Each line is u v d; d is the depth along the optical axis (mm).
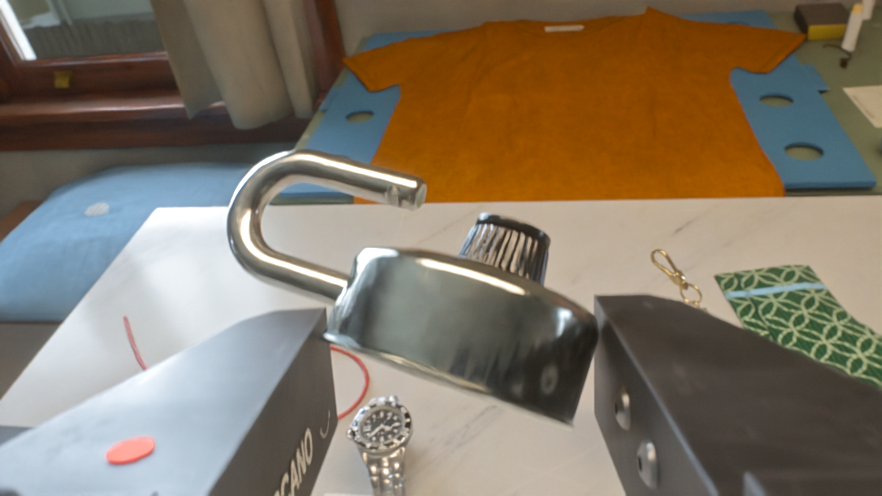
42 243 1252
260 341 114
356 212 724
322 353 125
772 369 92
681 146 811
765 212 644
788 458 71
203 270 672
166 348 588
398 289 106
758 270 571
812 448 73
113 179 1400
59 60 1467
